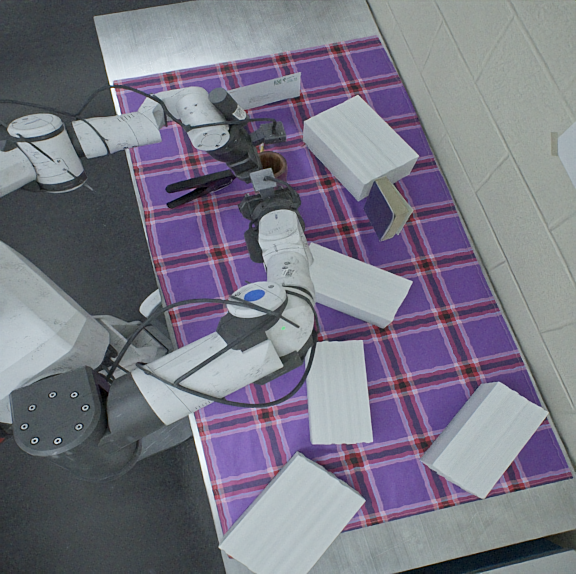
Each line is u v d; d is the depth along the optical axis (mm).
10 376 626
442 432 1160
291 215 888
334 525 1010
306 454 1140
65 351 649
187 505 1845
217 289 1265
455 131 1261
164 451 1900
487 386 1141
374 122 1292
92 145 872
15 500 1845
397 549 1093
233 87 1446
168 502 1847
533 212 1038
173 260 1287
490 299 1263
